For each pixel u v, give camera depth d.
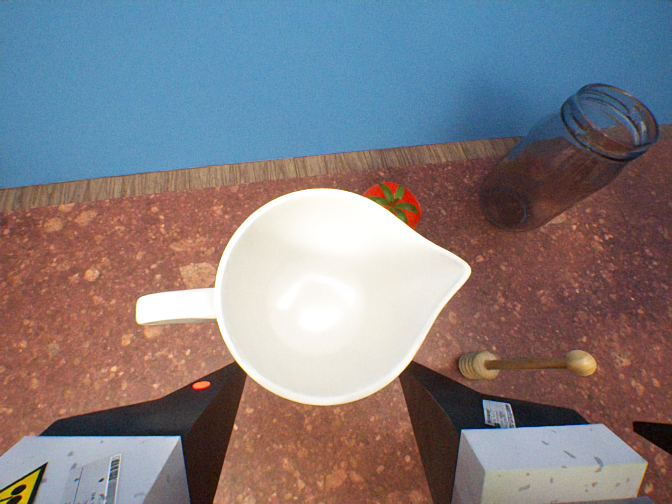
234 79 0.213
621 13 0.225
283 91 0.231
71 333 0.220
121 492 0.055
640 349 0.260
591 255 0.294
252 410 0.212
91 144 0.238
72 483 0.056
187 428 0.073
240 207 0.276
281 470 0.200
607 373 0.248
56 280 0.233
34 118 0.207
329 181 0.297
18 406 0.198
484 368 0.214
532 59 0.250
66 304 0.227
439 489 0.083
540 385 0.239
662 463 0.224
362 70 0.228
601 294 0.278
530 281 0.275
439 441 0.083
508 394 0.234
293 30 0.191
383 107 0.267
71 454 0.062
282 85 0.226
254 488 0.194
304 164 0.303
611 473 0.061
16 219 0.250
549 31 0.228
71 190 0.266
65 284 0.233
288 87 0.229
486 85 0.267
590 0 0.210
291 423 0.211
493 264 0.279
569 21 0.223
